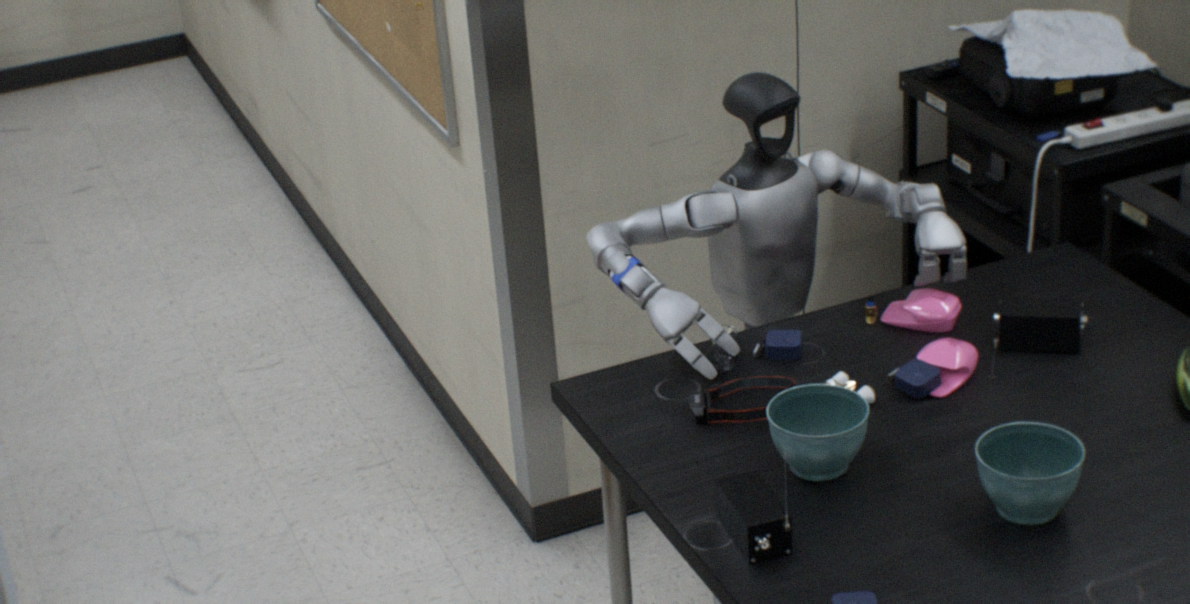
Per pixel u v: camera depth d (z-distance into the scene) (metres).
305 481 4.746
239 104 6.851
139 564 4.469
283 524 4.579
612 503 3.346
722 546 2.819
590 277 4.188
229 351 5.399
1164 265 3.610
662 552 4.358
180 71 7.576
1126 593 2.642
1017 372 3.209
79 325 5.618
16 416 5.152
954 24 4.292
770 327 3.418
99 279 5.893
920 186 3.389
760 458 3.029
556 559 4.365
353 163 5.286
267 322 5.544
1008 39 3.790
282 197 6.360
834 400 3.014
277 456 4.864
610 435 3.126
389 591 4.300
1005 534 2.791
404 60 4.432
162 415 5.098
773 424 2.918
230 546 4.510
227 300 5.694
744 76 3.396
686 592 4.214
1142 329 3.309
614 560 3.406
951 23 4.287
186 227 6.198
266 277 5.816
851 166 3.553
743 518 2.758
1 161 6.851
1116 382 3.155
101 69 7.627
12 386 5.308
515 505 4.512
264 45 6.113
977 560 2.739
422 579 4.332
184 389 5.219
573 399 3.240
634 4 3.949
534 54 3.905
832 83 4.227
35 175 6.705
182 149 6.819
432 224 4.614
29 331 5.607
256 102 6.508
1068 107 3.822
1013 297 3.302
